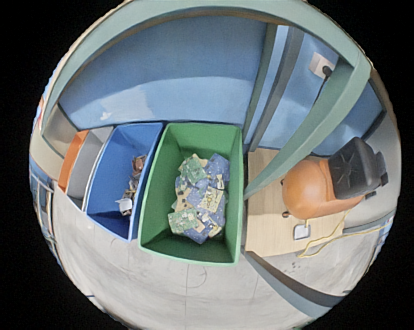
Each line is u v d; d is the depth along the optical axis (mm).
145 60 254
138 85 346
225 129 479
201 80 345
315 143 105
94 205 341
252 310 305
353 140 162
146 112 487
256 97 351
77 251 313
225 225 567
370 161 111
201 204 493
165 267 469
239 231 300
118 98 387
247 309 316
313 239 419
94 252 401
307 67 217
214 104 440
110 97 370
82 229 461
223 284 434
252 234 462
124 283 344
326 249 457
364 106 181
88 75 204
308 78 252
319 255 448
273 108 368
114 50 168
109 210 440
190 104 447
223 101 423
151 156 414
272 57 233
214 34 193
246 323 220
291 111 405
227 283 437
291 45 153
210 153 657
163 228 447
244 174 728
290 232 454
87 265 287
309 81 260
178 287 410
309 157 642
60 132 330
